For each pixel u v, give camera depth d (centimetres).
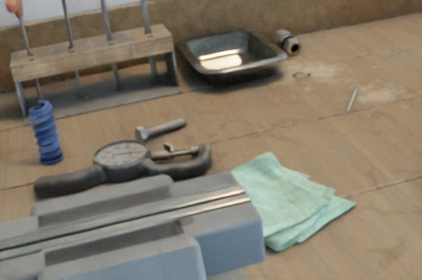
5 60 83.8
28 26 82.7
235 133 66.0
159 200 31.8
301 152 60.7
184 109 73.3
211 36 88.3
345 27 95.3
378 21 96.4
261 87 76.8
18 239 29.9
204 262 29.5
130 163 58.4
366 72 77.6
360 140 61.5
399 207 50.3
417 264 43.7
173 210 31.1
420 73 75.5
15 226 31.0
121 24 86.1
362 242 46.8
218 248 29.4
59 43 78.9
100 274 27.2
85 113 75.9
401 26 93.0
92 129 71.1
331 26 95.0
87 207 31.9
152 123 70.7
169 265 27.8
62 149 67.2
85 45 76.7
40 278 27.1
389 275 43.0
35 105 79.1
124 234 29.3
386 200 51.5
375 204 51.1
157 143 65.9
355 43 88.0
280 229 47.4
